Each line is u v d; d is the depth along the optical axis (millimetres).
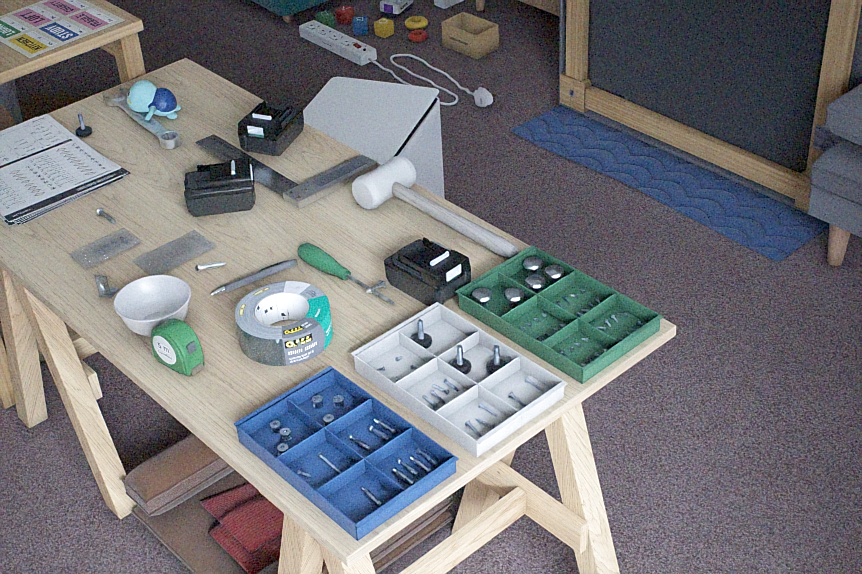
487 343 1752
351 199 2085
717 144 3215
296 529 1742
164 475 2328
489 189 3275
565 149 3408
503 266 1866
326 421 1638
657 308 2843
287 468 1553
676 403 2590
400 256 1849
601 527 1998
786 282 2896
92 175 2171
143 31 4148
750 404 2577
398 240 1983
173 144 2244
